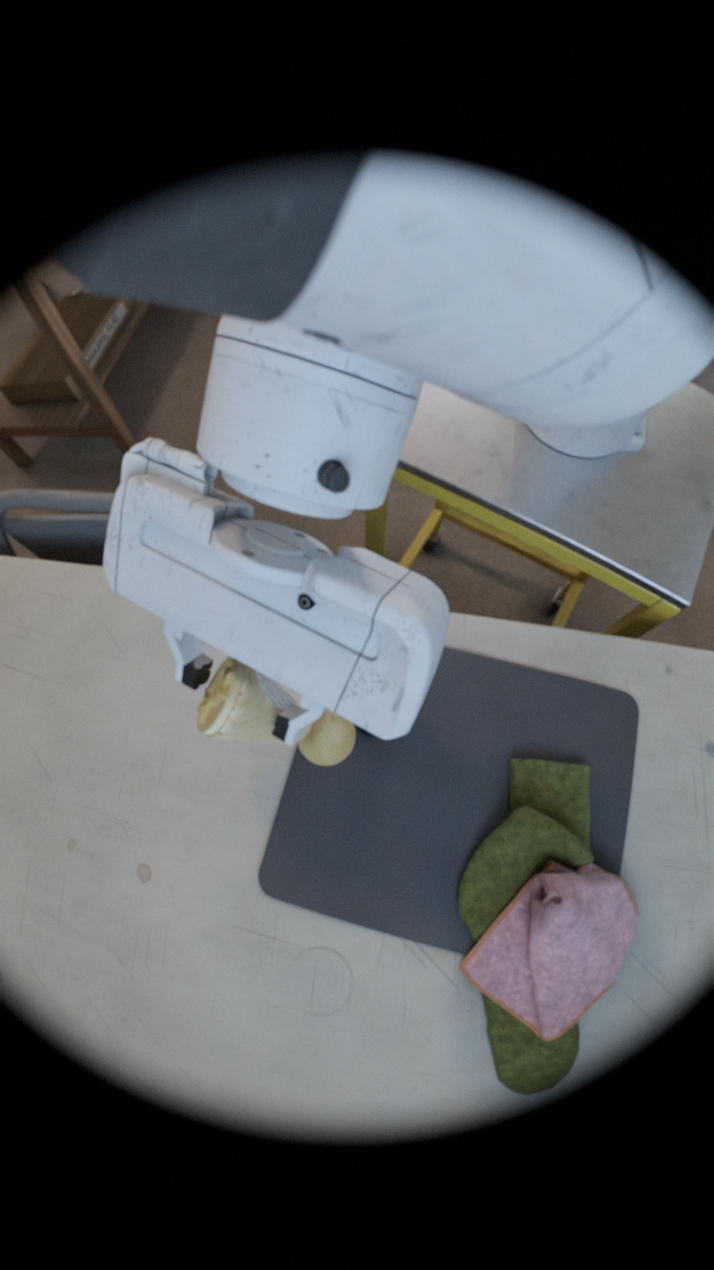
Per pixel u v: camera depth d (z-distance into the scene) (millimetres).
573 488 493
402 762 400
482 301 66
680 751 393
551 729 403
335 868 374
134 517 221
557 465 505
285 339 135
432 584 215
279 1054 327
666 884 355
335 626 204
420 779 395
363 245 53
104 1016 339
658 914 348
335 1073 321
